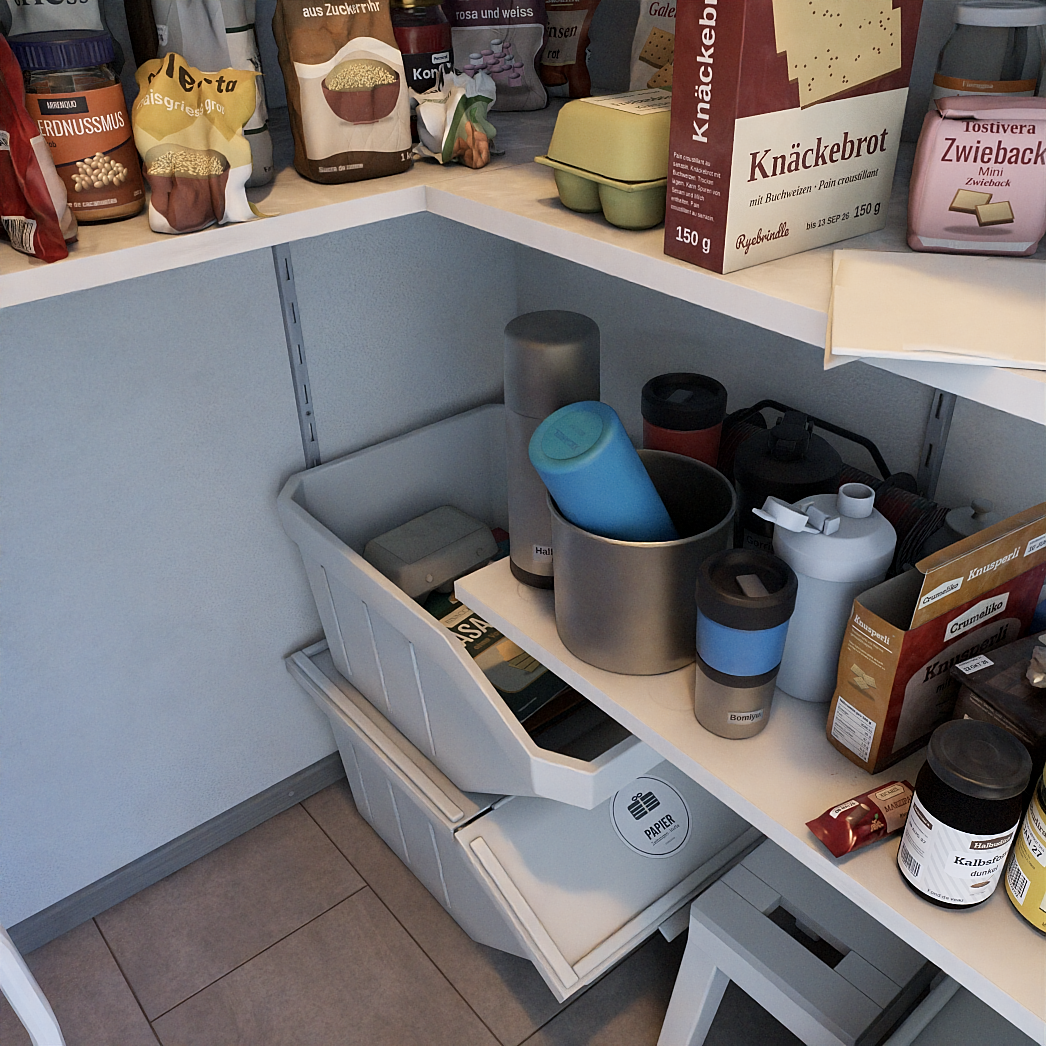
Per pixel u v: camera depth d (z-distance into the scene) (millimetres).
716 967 998
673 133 564
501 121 948
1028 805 657
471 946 1265
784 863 1026
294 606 1330
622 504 758
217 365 1121
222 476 1182
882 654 683
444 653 956
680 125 558
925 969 938
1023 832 616
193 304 1075
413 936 1279
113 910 1321
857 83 566
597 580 787
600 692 818
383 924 1294
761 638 708
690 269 579
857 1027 879
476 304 1319
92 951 1270
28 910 1256
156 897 1336
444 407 1355
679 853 1131
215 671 1291
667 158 619
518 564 933
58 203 605
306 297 1157
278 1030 1177
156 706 1255
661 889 1100
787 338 1028
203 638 1258
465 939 1273
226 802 1394
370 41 734
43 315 983
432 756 1148
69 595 1120
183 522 1174
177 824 1354
